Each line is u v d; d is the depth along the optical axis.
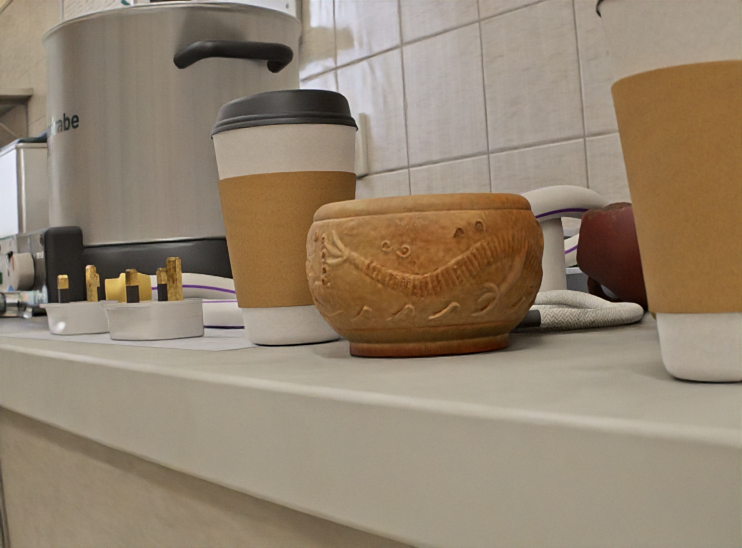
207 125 0.888
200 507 0.425
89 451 0.539
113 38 0.880
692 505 0.185
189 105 0.882
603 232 0.551
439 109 1.245
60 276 0.664
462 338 0.370
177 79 0.880
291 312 0.459
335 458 0.286
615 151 1.019
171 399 0.377
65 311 0.647
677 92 0.234
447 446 0.245
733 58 0.227
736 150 0.229
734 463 0.177
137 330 0.551
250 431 0.327
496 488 0.231
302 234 0.454
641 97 0.243
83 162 0.894
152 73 0.877
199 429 0.358
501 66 1.151
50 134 0.936
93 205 0.889
